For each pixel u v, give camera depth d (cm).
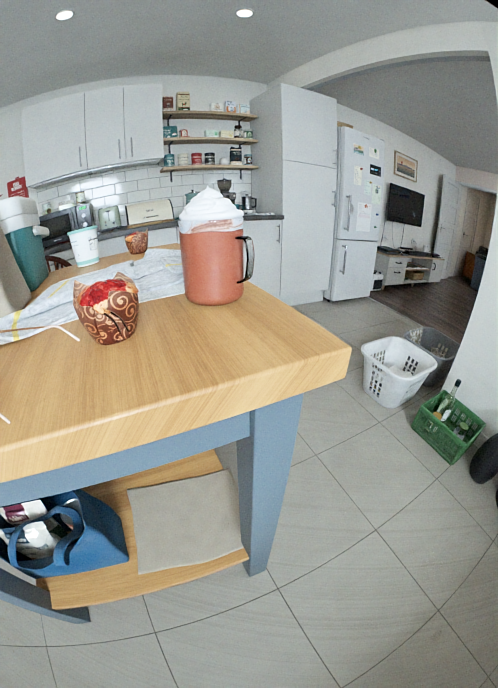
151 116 134.5
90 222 160.6
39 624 53.4
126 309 25.5
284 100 138.7
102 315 24.1
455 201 323.0
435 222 351.2
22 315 33.6
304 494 106.4
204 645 58.7
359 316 248.6
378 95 144.7
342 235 225.6
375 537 86.9
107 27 46.8
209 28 68.7
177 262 52.3
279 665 52.3
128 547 65.9
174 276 45.8
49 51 47.7
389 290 323.4
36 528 47.4
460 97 86.5
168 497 80.4
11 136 107.0
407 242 350.9
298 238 220.1
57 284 51.9
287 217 204.5
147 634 60.3
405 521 90.0
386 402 142.9
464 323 249.8
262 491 41.1
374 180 201.1
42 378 22.9
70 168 134.7
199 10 48.6
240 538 69.3
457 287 383.0
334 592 71.9
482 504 86.7
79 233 60.2
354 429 134.3
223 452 126.1
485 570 61.5
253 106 169.3
